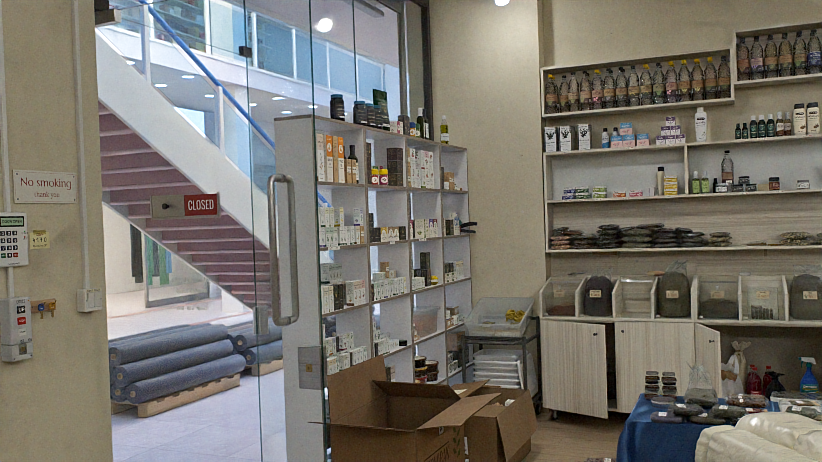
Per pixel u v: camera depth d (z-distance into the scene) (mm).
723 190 5167
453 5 5912
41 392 2583
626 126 5407
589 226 5696
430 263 5368
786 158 5167
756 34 5179
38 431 2568
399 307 4830
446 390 4070
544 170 5636
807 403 3576
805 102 5119
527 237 5731
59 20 2690
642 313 5409
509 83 5753
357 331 4305
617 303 5319
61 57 2694
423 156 5103
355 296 4140
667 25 5453
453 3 5912
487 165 5840
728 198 5309
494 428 4155
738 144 5283
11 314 2428
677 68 5427
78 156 2744
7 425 2461
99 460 2806
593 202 5679
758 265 5246
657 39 5483
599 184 5668
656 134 5505
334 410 3796
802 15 5112
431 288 5131
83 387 2747
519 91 5724
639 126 5550
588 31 5676
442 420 3645
